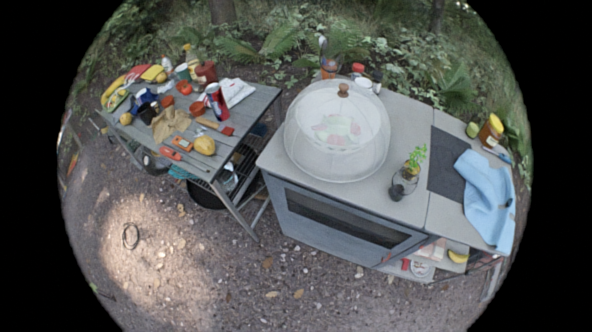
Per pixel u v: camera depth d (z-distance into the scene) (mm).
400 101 776
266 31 2621
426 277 1025
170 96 860
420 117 726
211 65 833
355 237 782
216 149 704
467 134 676
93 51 2268
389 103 768
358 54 2006
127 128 821
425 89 1969
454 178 573
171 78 953
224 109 732
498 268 908
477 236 455
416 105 764
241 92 831
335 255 1161
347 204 599
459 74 1820
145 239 1304
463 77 1778
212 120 785
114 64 2993
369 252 864
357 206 587
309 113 534
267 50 2318
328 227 816
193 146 706
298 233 1088
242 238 1323
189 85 877
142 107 750
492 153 619
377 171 606
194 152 704
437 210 523
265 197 1331
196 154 698
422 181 578
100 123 2212
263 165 636
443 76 1970
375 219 593
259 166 636
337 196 571
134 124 830
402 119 720
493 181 546
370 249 822
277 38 2332
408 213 528
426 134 678
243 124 761
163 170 1301
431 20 1950
